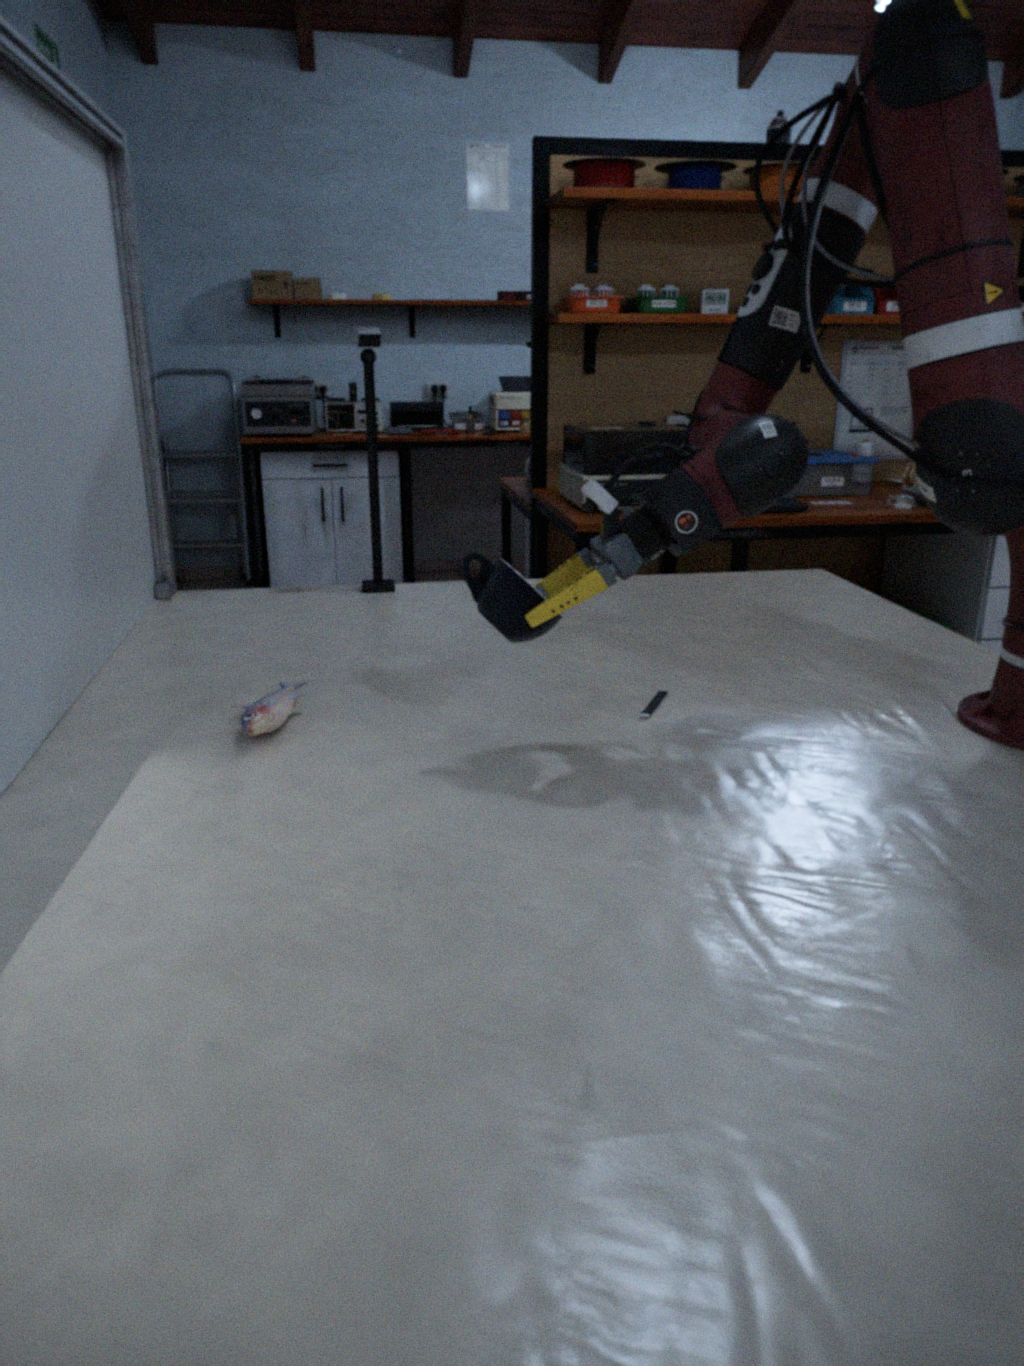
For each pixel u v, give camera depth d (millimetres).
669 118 5033
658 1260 495
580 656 1453
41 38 3527
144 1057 635
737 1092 605
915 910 800
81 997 693
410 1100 599
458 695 1291
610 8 4615
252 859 879
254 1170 548
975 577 2435
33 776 1048
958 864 871
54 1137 571
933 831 930
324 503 4830
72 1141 568
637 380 2630
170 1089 608
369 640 1531
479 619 1649
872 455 2687
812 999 691
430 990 701
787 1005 685
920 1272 489
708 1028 662
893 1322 464
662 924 780
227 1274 487
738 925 779
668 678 1357
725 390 1152
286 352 5096
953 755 1102
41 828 936
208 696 1287
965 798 998
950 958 738
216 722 1198
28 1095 603
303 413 4702
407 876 851
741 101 5061
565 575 1128
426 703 1262
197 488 5237
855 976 717
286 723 1195
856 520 2258
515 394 4970
